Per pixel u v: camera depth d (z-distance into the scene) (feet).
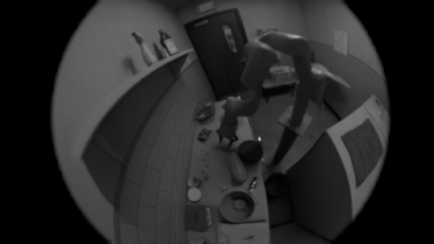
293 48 0.603
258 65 0.833
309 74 0.848
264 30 3.680
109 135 0.623
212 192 1.475
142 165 0.978
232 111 1.318
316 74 0.753
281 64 5.495
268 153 4.228
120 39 0.653
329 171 0.725
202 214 0.982
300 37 0.497
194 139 2.588
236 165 1.514
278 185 3.000
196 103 3.338
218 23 3.799
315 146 1.236
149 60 1.036
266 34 0.833
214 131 2.569
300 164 1.836
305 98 1.322
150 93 1.507
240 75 6.325
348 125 0.670
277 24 3.454
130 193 0.577
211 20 3.637
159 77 1.813
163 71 1.975
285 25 3.361
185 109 2.702
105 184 0.322
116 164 0.598
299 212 1.266
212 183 1.613
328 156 0.829
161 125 1.642
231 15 3.406
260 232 0.614
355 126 0.538
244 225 0.796
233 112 1.325
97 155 0.380
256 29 3.963
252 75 0.930
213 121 2.851
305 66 0.812
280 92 7.019
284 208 2.128
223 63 5.700
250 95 7.528
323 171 0.888
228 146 1.926
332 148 0.754
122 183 0.546
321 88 0.789
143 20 1.026
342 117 2.781
